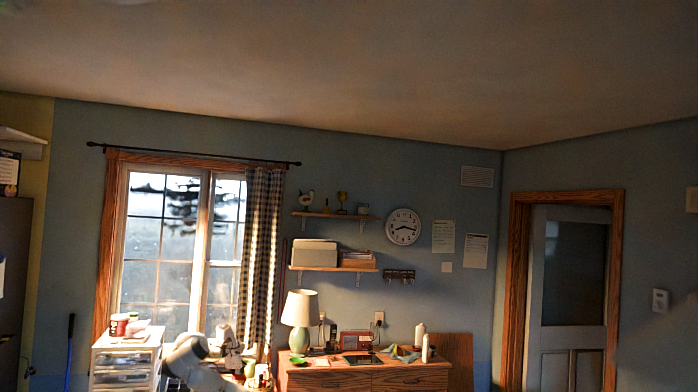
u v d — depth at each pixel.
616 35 1.322
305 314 2.854
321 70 1.849
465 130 2.898
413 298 3.394
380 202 3.330
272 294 2.962
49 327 2.720
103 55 1.848
